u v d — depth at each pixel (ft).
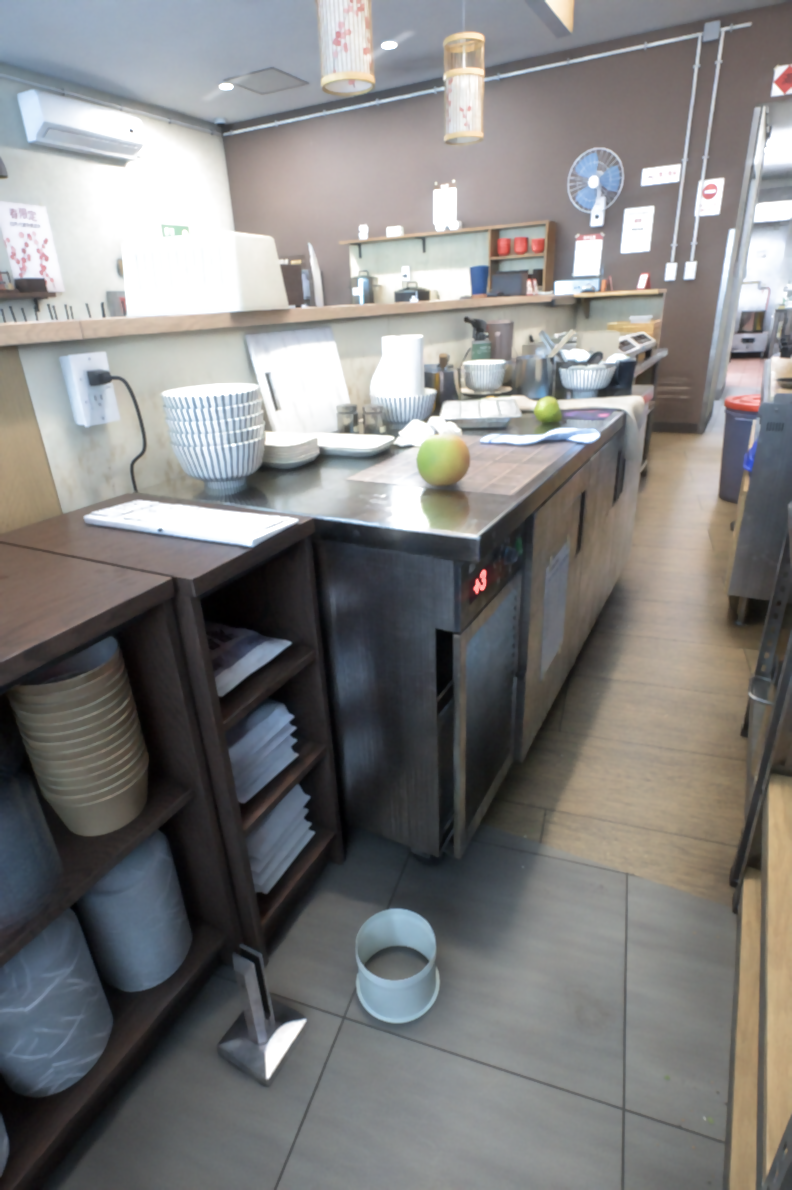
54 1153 3.039
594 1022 3.565
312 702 4.083
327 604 3.809
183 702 3.078
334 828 4.495
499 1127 3.135
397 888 4.439
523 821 4.952
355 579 3.633
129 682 3.229
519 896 4.335
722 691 6.416
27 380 3.536
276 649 3.721
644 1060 3.377
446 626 3.463
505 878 4.474
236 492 4.100
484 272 9.320
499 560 3.833
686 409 17.647
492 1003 3.686
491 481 4.049
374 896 4.388
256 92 17.653
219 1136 3.154
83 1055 3.089
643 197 16.222
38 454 3.661
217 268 4.549
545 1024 3.567
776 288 34.583
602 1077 3.313
